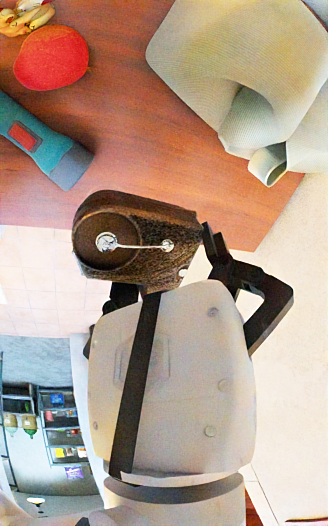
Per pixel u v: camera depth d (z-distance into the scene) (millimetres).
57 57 85
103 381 99
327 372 286
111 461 57
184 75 131
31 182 209
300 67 90
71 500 1354
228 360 78
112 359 106
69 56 92
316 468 208
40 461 1888
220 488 51
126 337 111
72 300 1546
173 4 91
